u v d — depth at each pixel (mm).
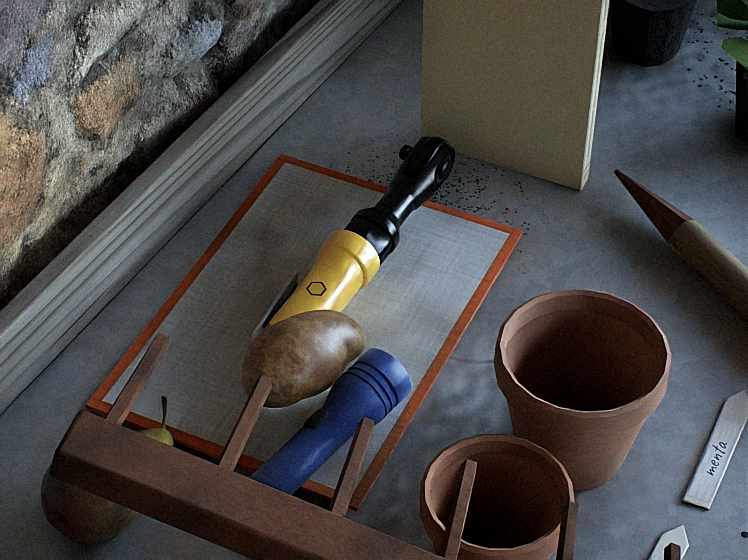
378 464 1231
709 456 1241
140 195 1336
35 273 1327
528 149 1439
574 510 582
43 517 1202
